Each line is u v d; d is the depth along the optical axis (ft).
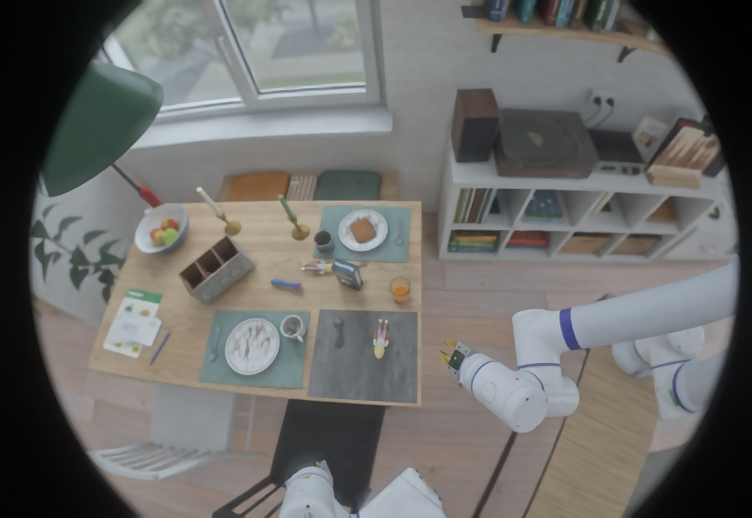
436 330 6.097
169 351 3.732
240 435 5.416
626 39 2.981
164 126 5.425
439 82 4.518
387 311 3.790
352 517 1.784
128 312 4.005
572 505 2.843
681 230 5.254
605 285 6.252
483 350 5.854
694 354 2.594
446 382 5.637
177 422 4.202
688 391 2.268
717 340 5.426
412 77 4.474
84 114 1.423
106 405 5.737
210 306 3.988
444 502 4.735
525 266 6.595
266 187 6.038
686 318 1.646
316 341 3.678
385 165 6.155
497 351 5.825
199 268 3.795
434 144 5.610
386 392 3.361
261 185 6.077
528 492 4.685
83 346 6.393
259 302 3.968
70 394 5.840
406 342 3.599
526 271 6.540
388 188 5.959
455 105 4.480
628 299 1.933
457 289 6.464
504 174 4.446
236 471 5.125
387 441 5.247
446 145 5.517
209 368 3.596
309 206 4.640
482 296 6.355
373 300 3.872
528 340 2.347
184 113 5.302
